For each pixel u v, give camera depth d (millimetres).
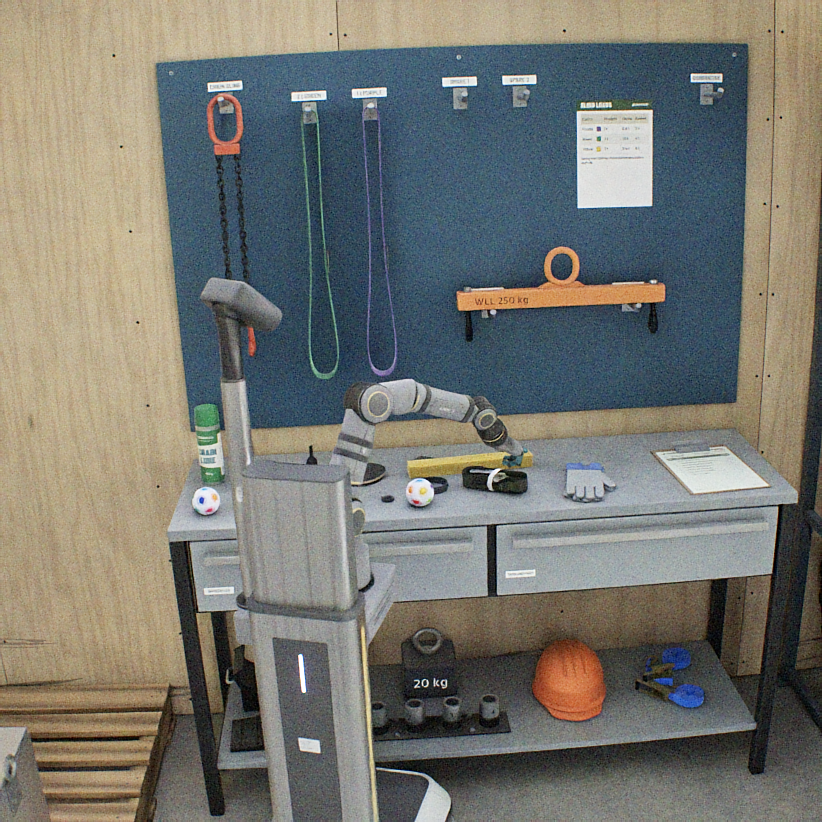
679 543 2681
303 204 2858
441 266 2931
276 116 2776
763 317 3035
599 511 2640
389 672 3272
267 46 2728
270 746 2257
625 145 2841
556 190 2876
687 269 2964
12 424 3037
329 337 2983
